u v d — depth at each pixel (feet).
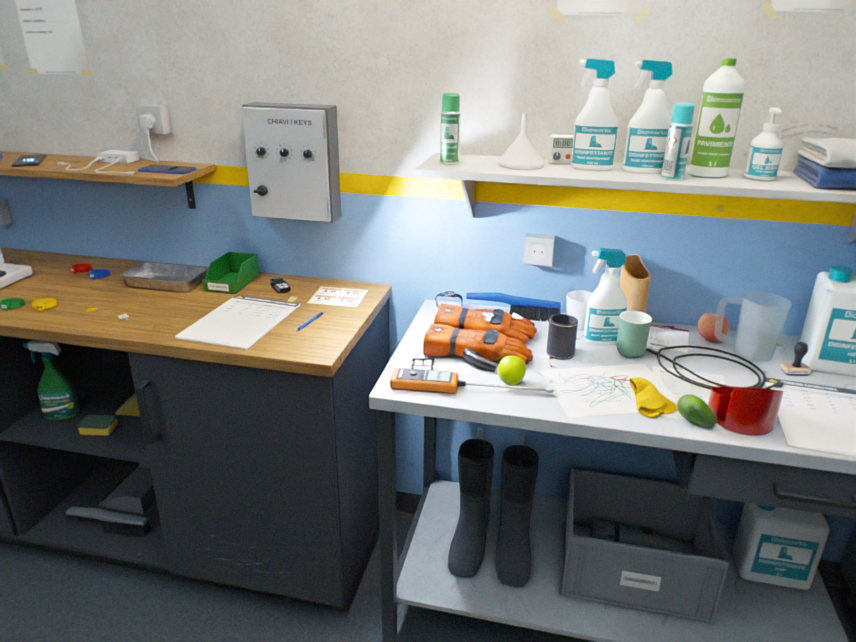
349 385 5.755
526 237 6.078
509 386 5.003
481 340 5.446
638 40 5.348
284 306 6.127
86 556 7.184
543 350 5.680
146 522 7.107
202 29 6.128
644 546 6.118
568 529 6.029
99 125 6.772
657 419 4.702
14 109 6.924
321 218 6.295
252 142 6.145
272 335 5.602
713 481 4.635
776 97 5.288
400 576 6.158
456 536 6.418
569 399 4.937
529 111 5.759
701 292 6.051
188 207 6.920
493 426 7.147
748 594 6.008
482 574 6.191
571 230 6.094
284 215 6.371
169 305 6.170
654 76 5.055
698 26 5.214
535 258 6.137
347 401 5.744
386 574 5.759
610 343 5.762
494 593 5.986
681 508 6.403
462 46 5.671
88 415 6.725
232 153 6.559
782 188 4.866
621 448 6.895
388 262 6.648
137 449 6.373
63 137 6.925
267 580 6.340
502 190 6.091
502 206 6.152
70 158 6.807
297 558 6.125
